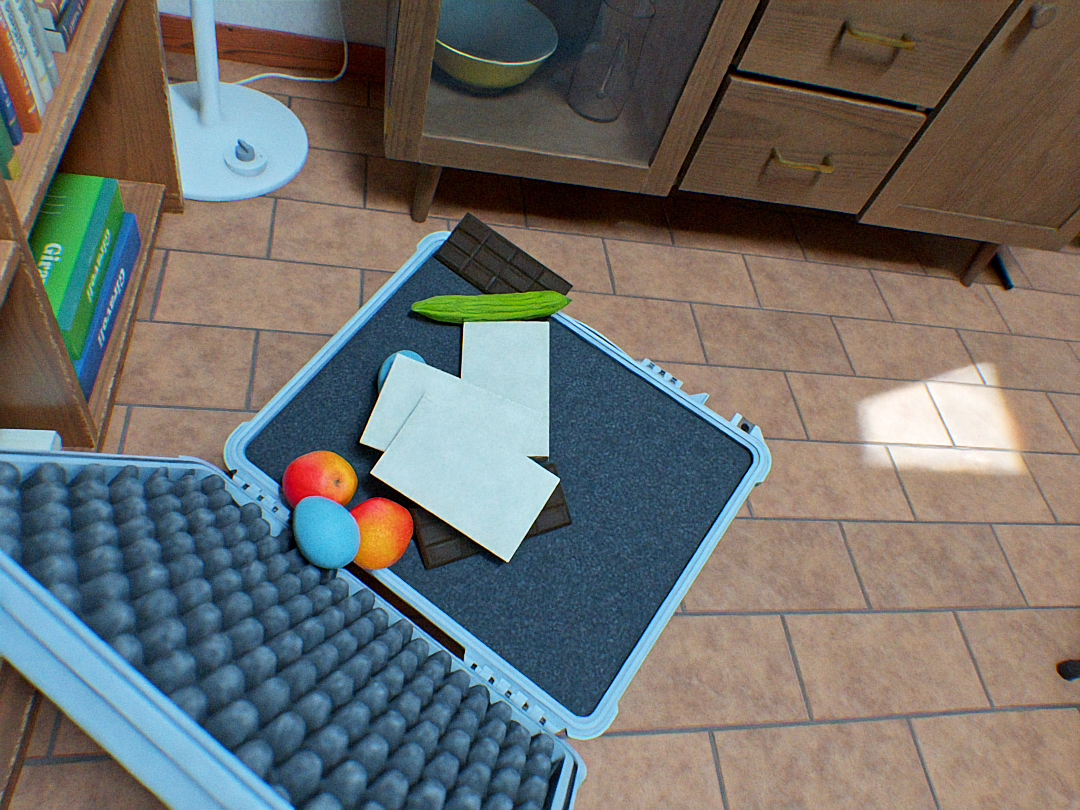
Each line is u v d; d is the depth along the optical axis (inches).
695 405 36.83
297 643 23.28
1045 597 48.55
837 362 56.65
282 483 34.15
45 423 34.48
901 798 38.63
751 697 39.88
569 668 32.10
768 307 58.40
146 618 20.38
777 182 52.35
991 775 40.56
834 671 41.90
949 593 46.87
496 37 55.29
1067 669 44.83
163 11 56.63
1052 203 56.85
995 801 39.77
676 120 47.49
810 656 42.08
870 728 40.46
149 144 45.03
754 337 56.07
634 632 32.88
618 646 32.61
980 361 60.93
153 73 41.50
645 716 37.95
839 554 46.58
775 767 38.03
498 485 32.69
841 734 39.87
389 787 19.70
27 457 23.11
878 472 51.27
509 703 30.40
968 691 43.21
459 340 37.59
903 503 50.21
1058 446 57.35
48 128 29.40
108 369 39.10
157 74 41.57
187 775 16.65
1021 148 52.26
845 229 67.02
